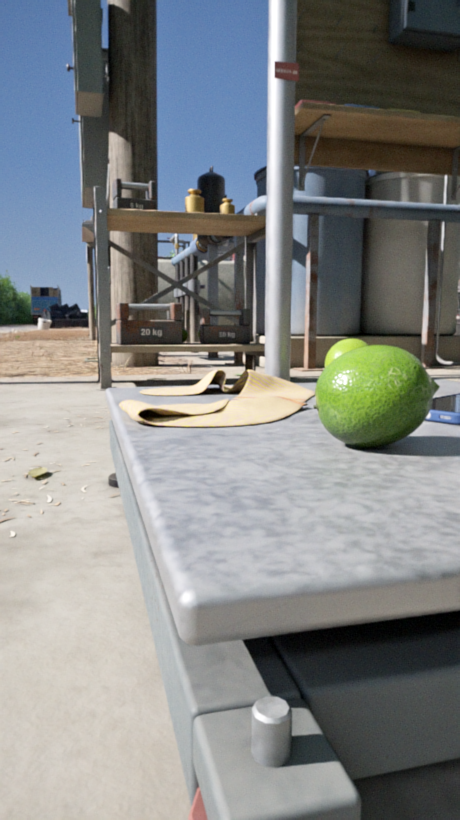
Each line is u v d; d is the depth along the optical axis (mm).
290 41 772
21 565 504
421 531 234
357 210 2520
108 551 535
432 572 202
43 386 1928
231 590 185
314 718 187
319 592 191
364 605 195
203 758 172
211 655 221
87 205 3383
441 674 213
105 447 983
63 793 259
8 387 1897
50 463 863
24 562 510
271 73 783
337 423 372
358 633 237
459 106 2254
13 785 264
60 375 2346
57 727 302
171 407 559
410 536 229
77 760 279
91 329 6886
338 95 2132
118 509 655
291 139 794
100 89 2488
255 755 168
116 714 312
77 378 2210
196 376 2300
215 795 157
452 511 259
